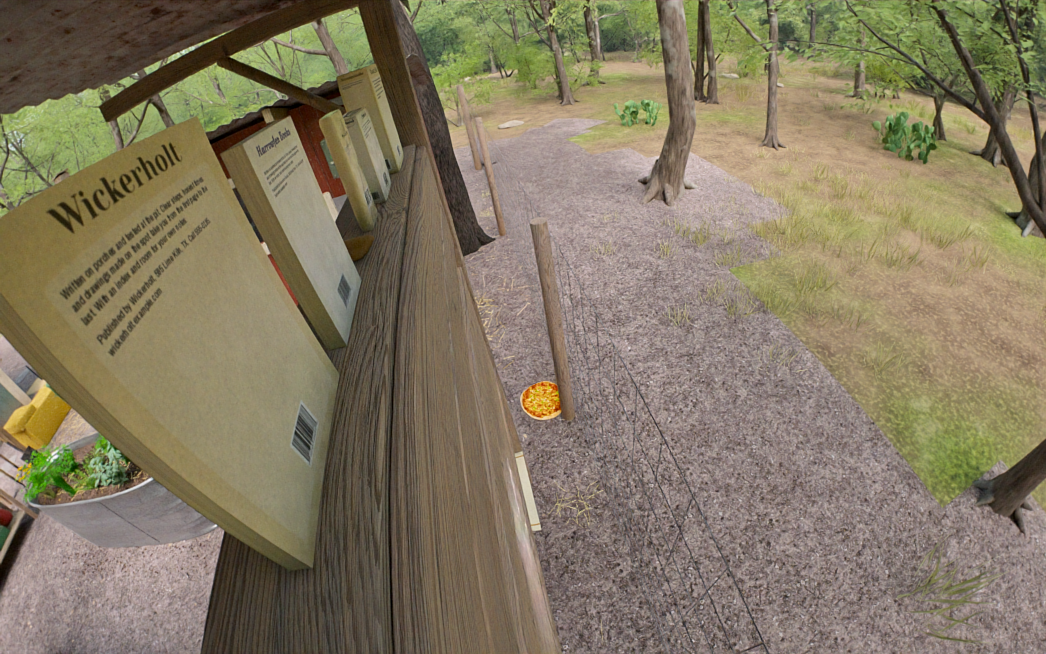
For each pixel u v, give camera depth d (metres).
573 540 1.782
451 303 0.706
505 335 2.981
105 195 0.115
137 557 1.888
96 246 0.110
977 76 0.892
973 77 0.905
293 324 0.268
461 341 0.708
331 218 0.389
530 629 0.506
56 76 0.434
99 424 0.107
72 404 0.098
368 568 0.199
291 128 0.319
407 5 0.749
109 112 0.671
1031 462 1.044
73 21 0.284
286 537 0.189
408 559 0.211
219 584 0.194
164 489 1.733
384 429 0.279
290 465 0.217
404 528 0.227
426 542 0.225
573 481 2.021
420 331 0.387
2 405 3.217
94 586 1.705
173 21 0.489
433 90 3.102
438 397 0.388
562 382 2.098
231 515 0.155
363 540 0.213
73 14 0.259
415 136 0.927
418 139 0.933
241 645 0.165
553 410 2.383
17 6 0.176
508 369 2.715
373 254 0.492
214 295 0.184
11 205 5.696
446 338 0.543
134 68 0.689
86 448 2.010
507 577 0.520
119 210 0.123
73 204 0.099
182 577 1.787
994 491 1.259
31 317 0.079
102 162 0.114
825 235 3.092
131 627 1.519
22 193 6.099
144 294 0.134
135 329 0.125
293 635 0.171
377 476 0.247
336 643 0.168
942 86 1.058
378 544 0.211
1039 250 2.375
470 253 4.003
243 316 0.208
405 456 0.268
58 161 7.729
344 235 0.563
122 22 0.371
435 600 0.204
